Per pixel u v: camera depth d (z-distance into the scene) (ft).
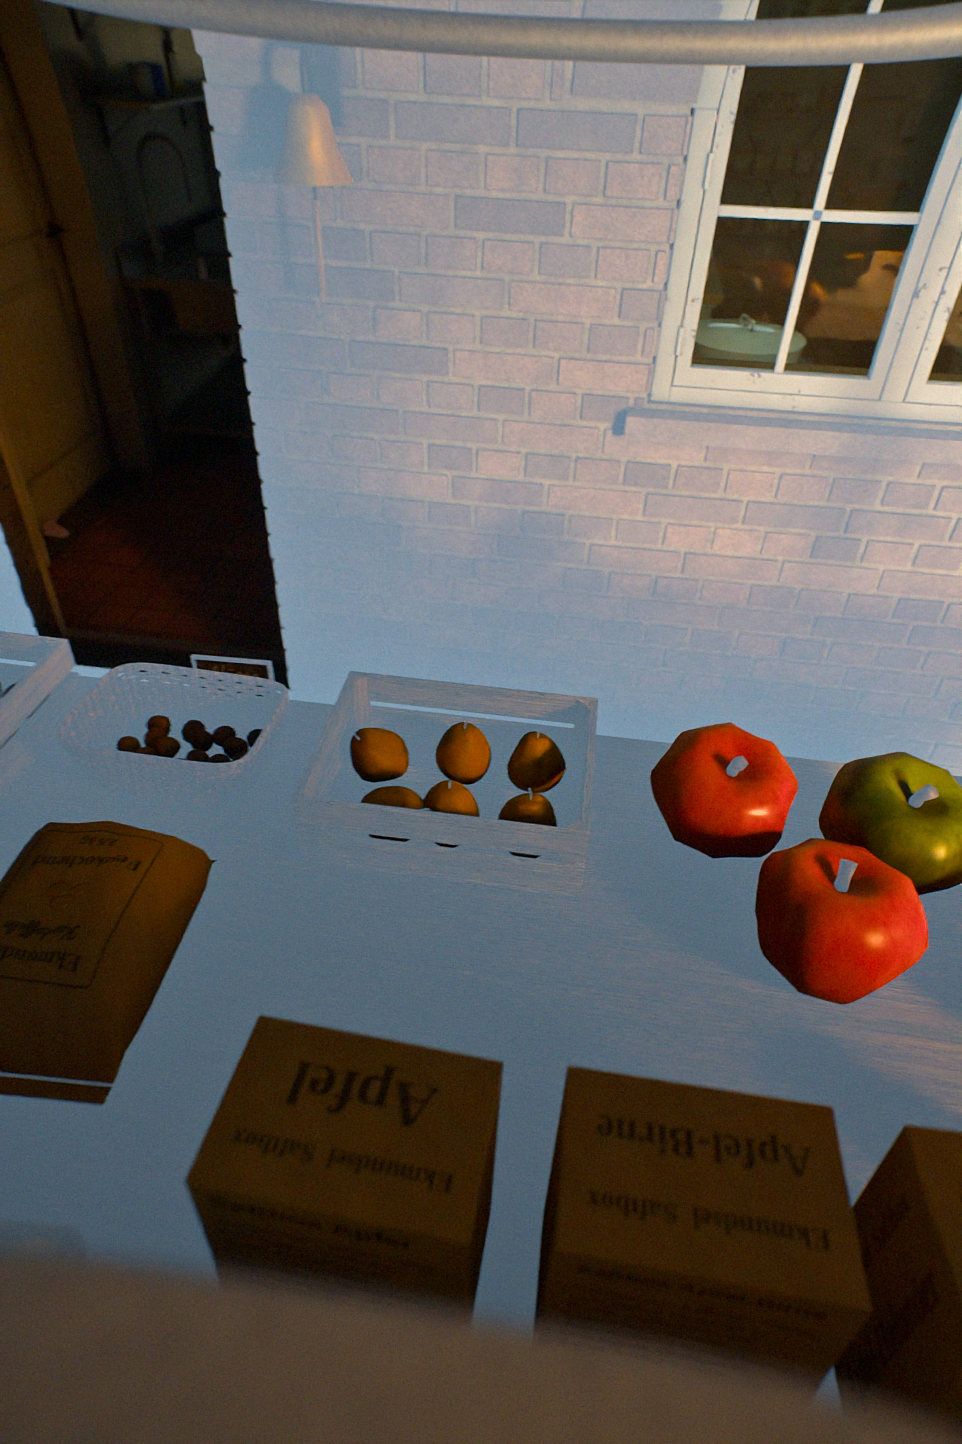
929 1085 3.060
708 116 5.909
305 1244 2.006
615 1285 1.903
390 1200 1.903
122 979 2.906
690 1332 1.995
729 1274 1.820
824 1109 2.097
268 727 3.903
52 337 12.664
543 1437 0.472
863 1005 3.292
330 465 7.680
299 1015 3.172
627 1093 2.107
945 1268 1.874
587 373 6.903
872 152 22.412
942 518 7.241
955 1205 1.947
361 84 6.001
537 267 6.521
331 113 6.076
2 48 11.388
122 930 2.980
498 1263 2.609
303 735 4.376
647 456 7.248
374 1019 3.168
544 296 6.619
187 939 3.410
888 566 7.581
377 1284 2.071
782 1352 1.977
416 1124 2.031
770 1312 1.868
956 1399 1.900
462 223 6.397
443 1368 0.492
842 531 7.443
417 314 6.810
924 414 6.860
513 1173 2.775
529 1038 3.132
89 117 12.103
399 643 8.754
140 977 2.973
